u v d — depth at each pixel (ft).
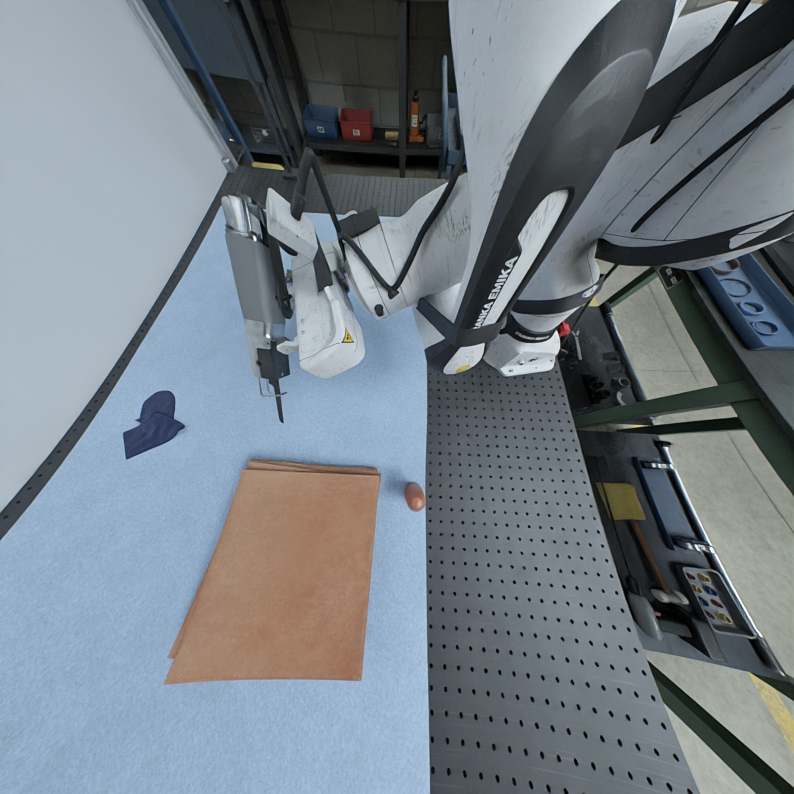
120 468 1.387
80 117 1.580
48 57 1.510
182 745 1.006
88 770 1.001
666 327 5.207
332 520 1.143
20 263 1.340
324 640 0.979
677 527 3.101
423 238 0.570
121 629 1.129
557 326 1.274
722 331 1.893
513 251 0.418
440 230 0.554
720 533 3.710
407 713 1.023
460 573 1.209
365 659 1.078
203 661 0.963
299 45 6.206
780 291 1.941
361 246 0.604
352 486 1.203
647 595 2.881
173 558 1.221
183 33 3.278
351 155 7.848
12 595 1.188
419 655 1.085
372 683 1.052
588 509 1.334
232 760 0.989
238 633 0.989
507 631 1.145
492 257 0.428
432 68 6.320
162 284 1.931
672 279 2.319
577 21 0.250
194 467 1.389
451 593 1.178
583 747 1.018
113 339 1.650
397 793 0.960
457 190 0.532
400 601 1.154
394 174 7.483
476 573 1.210
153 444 1.433
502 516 1.313
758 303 1.947
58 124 1.499
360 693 1.042
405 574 1.195
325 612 1.011
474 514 1.315
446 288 0.723
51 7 1.556
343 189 2.521
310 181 2.563
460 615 1.147
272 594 1.034
